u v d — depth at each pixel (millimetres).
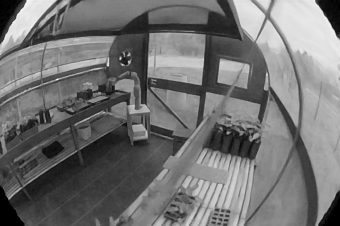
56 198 1415
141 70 2845
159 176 1134
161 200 163
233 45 2047
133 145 2844
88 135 2339
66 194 1549
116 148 2706
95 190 1768
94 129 2625
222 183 1070
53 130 1597
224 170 1203
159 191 175
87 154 2436
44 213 1070
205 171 1197
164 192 173
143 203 812
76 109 2043
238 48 2030
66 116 1920
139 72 2897
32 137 1278
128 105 2889
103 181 1952
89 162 2262
